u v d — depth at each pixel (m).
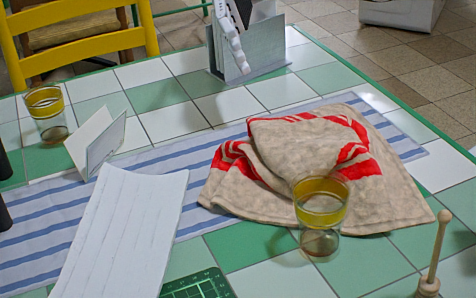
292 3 3.119
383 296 0.494
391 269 0.520
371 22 2.738
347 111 0.725
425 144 0.683
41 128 0.715
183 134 0.742
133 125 0.770
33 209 0.632
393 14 2.651
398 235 0.557
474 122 2.005
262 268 0.536
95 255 0.536
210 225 0.591
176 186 0.594
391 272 0.517
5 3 3.482
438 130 0.706
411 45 2.575
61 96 0.707
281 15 0.848
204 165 0.680
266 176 0.616
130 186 0.604
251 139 0.689
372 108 0.759
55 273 0.546
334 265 0.531
